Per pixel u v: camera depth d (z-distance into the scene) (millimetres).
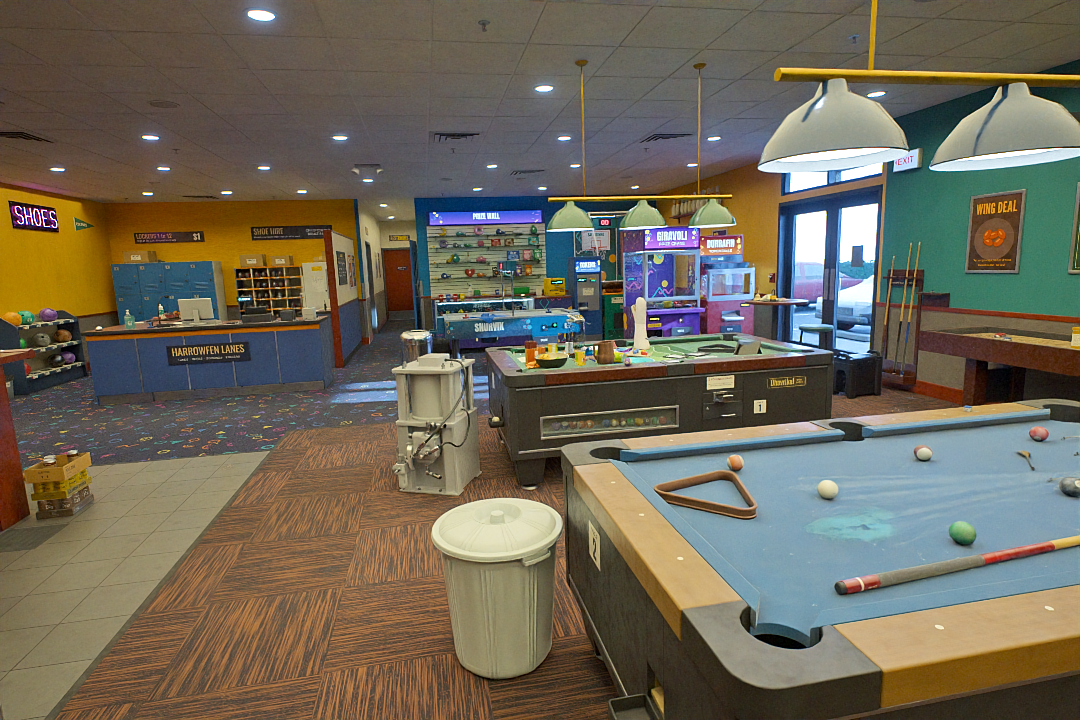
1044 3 3391
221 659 2286
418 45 3673
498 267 8544
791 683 944
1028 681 1057
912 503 1702
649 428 3898
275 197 10735
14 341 7718
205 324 7163
